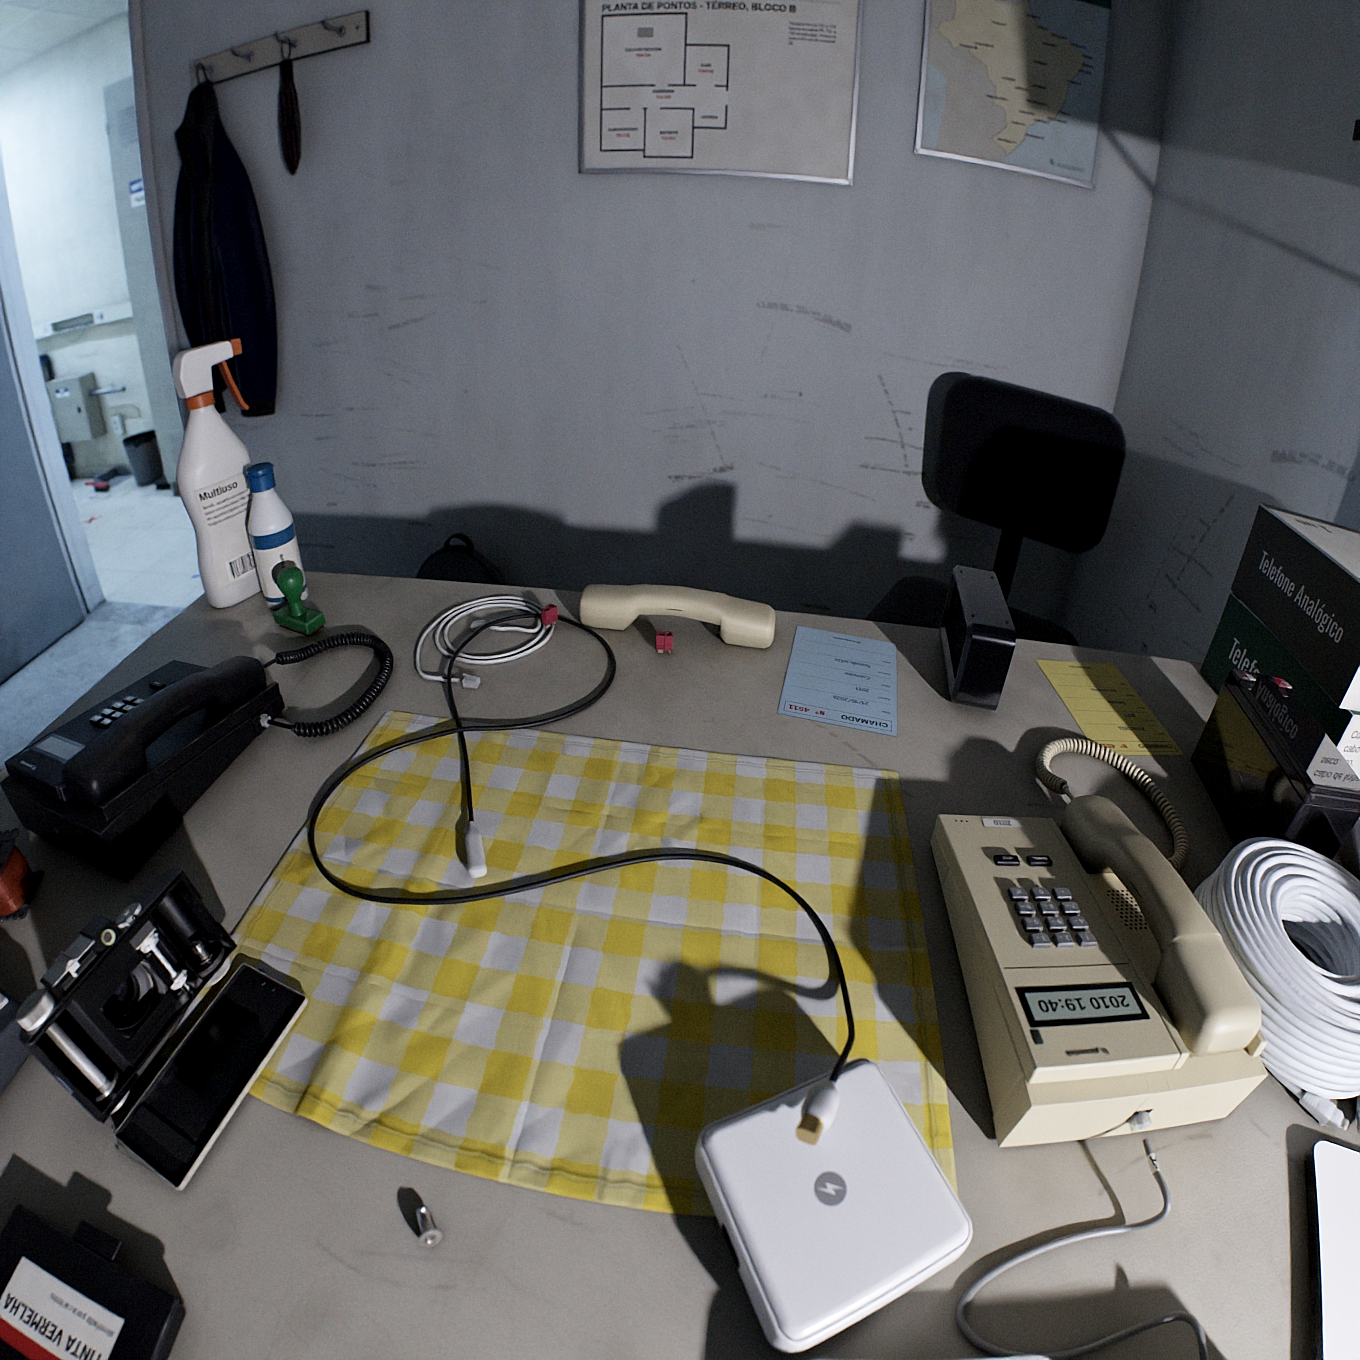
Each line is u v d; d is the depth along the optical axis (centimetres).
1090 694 61.2
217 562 67.5
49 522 193.8
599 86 120.3
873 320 138.9
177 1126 26.5
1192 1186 25.2
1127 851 35.9
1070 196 117.5
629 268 140.5
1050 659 66.4
